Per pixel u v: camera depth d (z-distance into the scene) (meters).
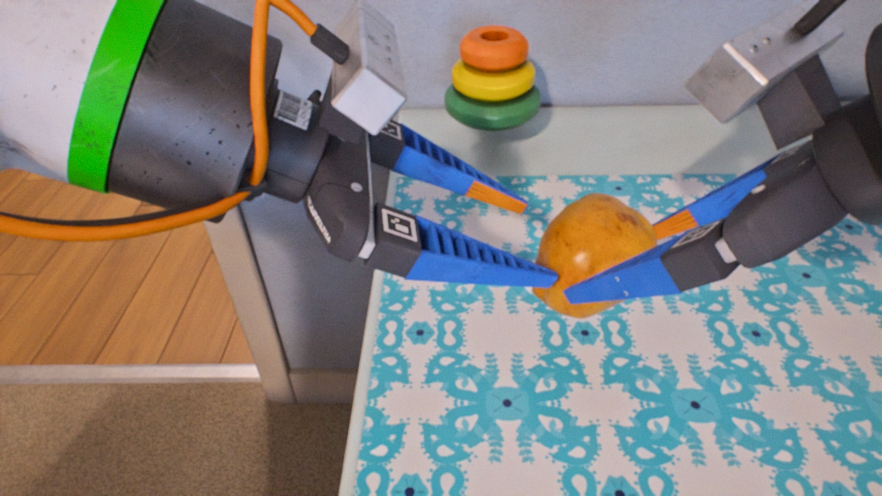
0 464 1.068
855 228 0.533
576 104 0.740
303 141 0.296
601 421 0.392
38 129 0.243
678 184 0.590
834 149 0.251
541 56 0.701
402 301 0.478
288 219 0.868
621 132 0.672
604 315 0.462
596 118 0.698
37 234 0.219
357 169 0.310
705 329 0.449
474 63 0.568
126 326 1.305
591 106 0.741
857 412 0.394
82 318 1.327
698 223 0.381
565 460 0.372
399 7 0.668
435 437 0.386
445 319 0.462
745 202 0.259
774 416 0.392
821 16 0.261
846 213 0.257
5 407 1.158
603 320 0.458
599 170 0.616
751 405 0.399
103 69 0.240
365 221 0.282
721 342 0.439
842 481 0.359
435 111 0.721
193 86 0.254
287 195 0.311
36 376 1.206
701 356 0.430
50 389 1.186
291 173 0.299
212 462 1.056
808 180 0.252
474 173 0.397
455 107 0.596
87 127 0.245
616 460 0.371
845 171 0.248
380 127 0.269
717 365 0.424
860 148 0.243
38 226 0.220
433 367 0.428
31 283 1.419
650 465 0.368
